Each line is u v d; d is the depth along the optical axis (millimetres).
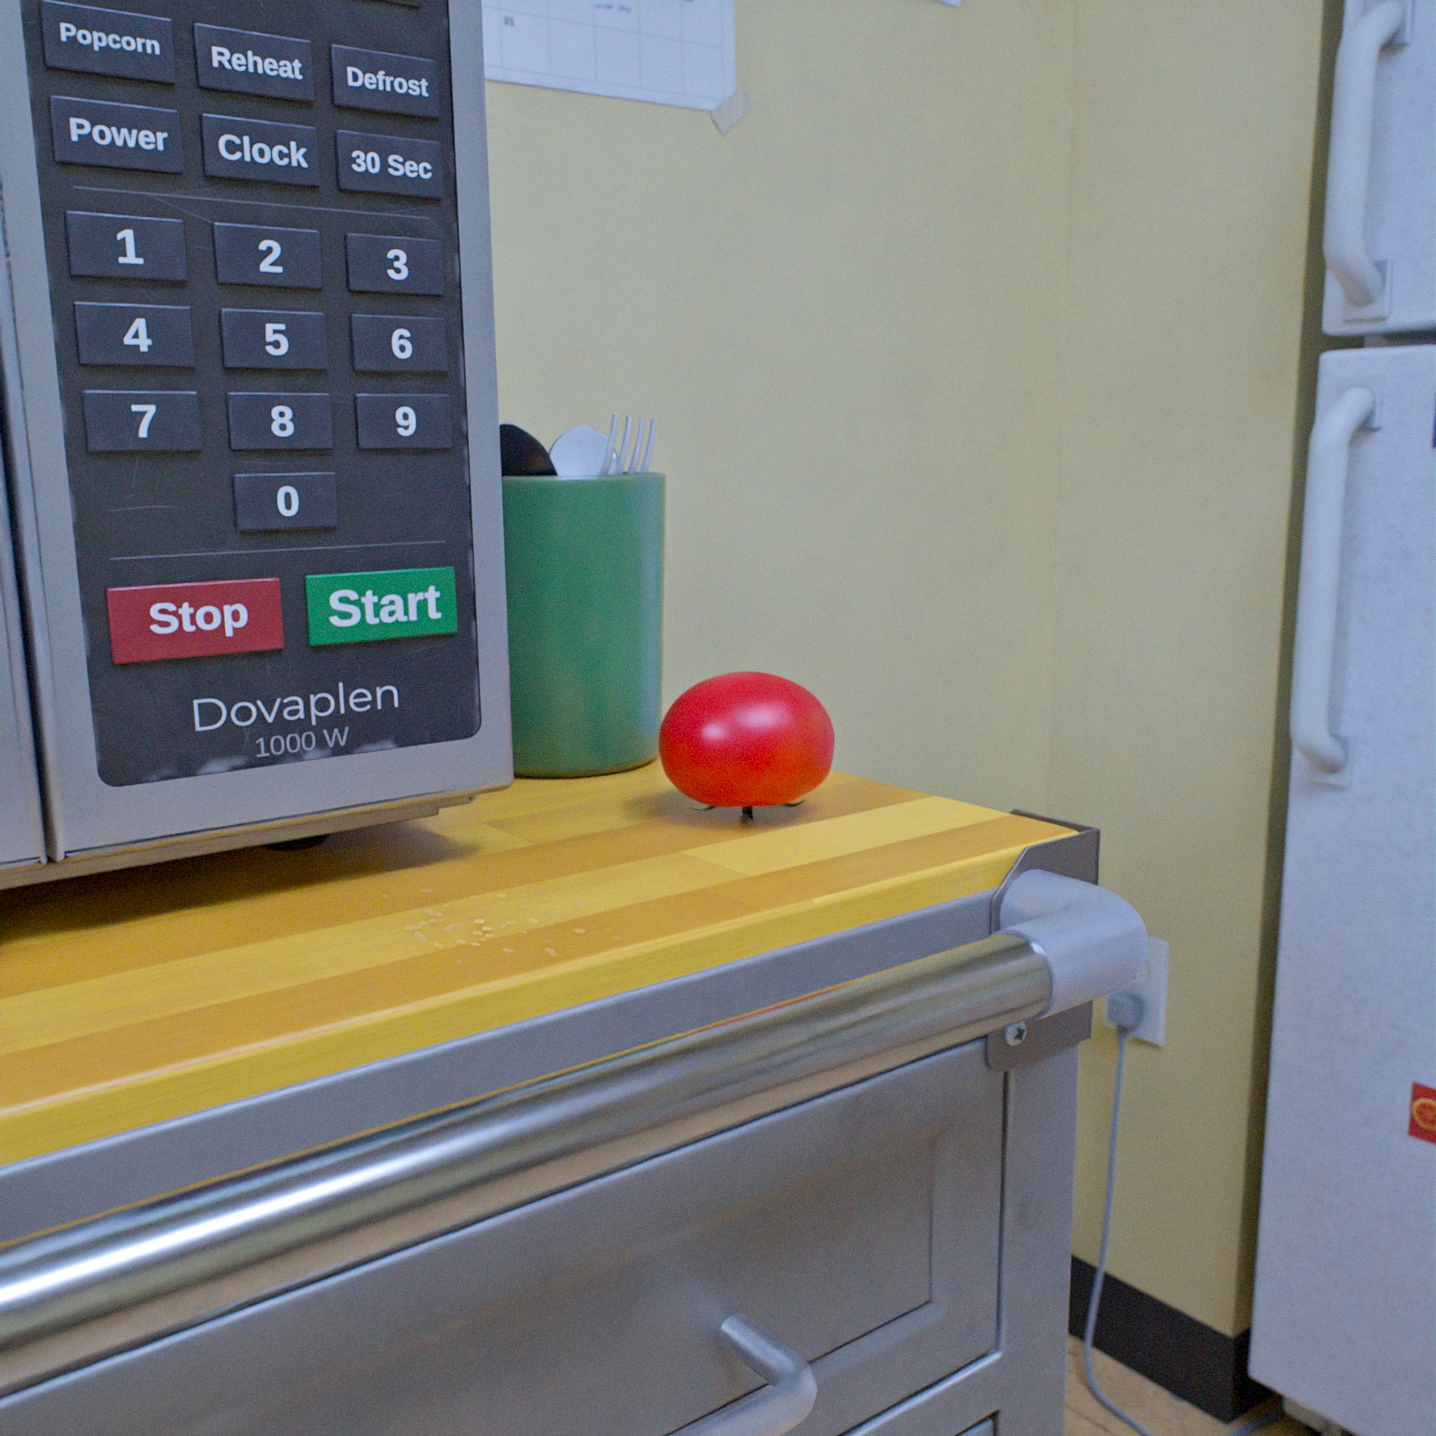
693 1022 378
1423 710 1154
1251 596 1304
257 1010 326
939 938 431
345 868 435
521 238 1056
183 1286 251
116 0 337
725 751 458
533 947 364
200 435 362
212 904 402
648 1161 378
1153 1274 1496
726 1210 397
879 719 1354
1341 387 1165
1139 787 1428
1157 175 1321
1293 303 1236
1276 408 1261
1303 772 1243
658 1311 389
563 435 593
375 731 404
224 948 366
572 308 1090
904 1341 451
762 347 1204
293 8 361
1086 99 1370
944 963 374
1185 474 1340
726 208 1161
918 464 1333
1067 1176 490
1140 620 1401
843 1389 437
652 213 1120
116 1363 298
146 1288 247
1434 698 1146
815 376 1243
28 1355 236
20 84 327
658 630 560
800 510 1256
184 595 366
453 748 418
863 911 413
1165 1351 1493
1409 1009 1197
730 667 1236
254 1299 263
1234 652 1325
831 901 405
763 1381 418
